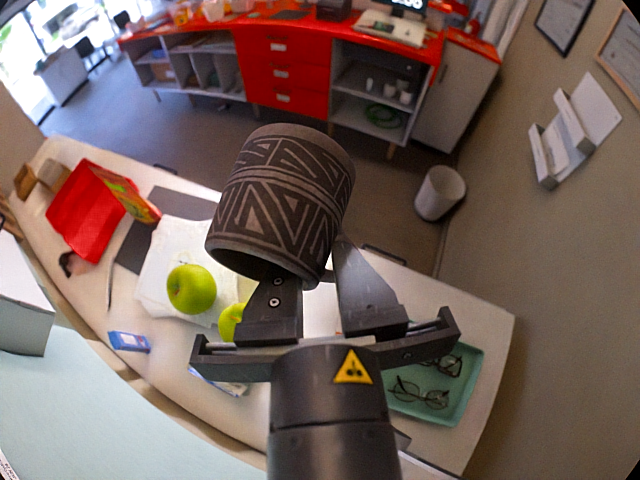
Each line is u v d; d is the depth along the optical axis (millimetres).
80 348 296
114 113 2117
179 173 1710
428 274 1431
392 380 419
